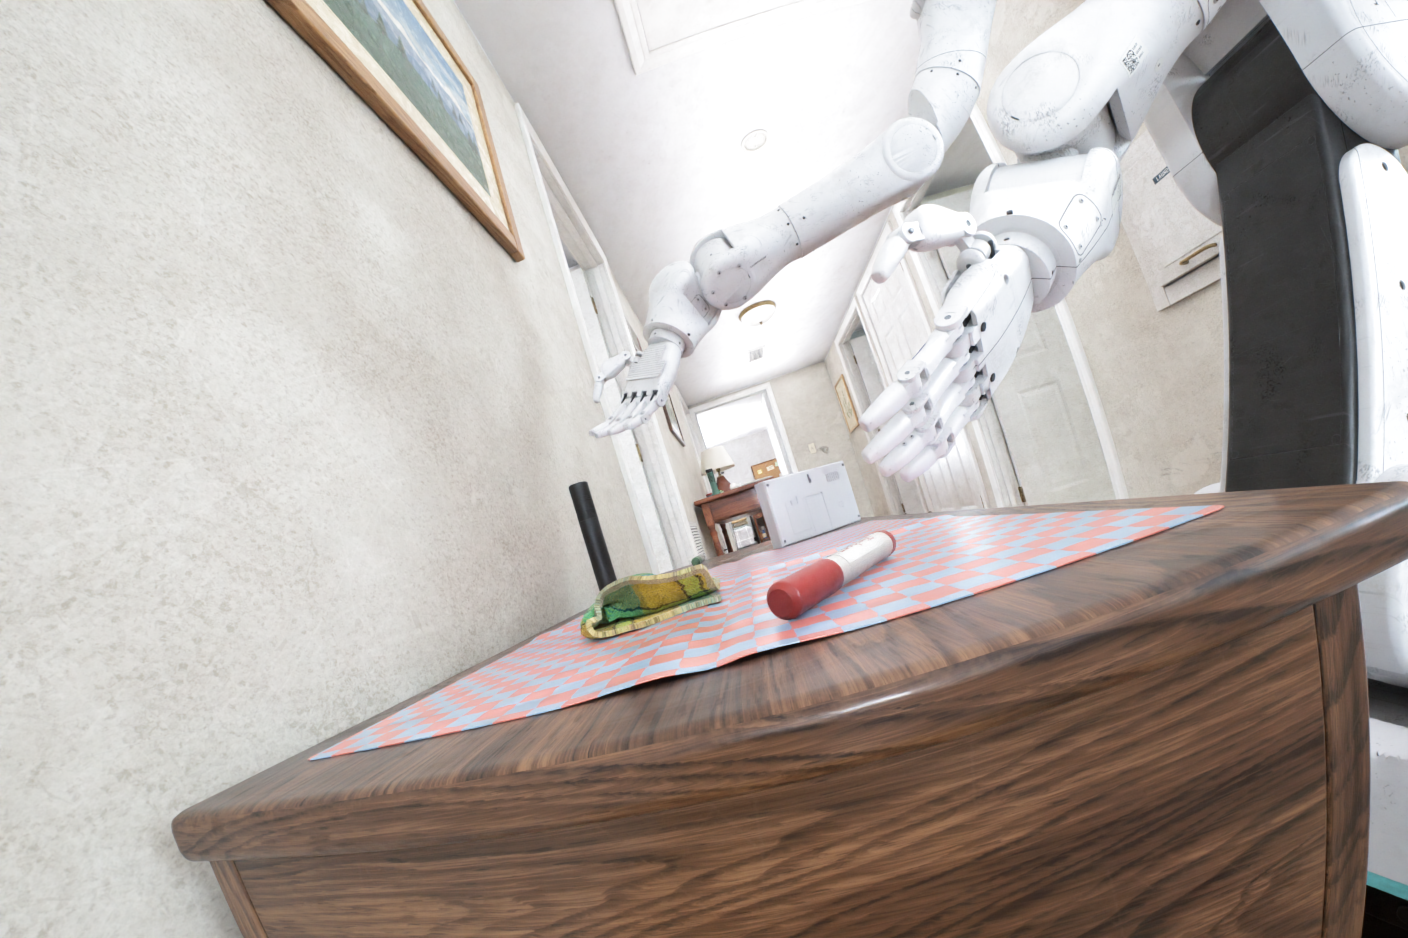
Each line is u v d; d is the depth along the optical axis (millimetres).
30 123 160
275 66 359
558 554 753
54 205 175
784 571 395
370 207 484
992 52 1375
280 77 365
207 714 215
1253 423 308
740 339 4140
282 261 343
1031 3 1118
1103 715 116
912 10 531
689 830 135
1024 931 121
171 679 203
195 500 240
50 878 127
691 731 125
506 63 1242
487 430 637
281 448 310
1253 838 108
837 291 3672
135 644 190
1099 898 117
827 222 616
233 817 153
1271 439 292
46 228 172
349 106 476
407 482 444
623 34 1256
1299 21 204
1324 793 103
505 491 640
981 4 479
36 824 130
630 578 335
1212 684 110
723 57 1425
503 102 1239
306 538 314
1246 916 108
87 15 184
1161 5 208
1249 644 108
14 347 156
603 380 705
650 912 138
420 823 136
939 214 254
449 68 812
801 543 662
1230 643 109
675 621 296
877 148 568
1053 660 107
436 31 775
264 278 322
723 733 122
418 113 628
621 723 144
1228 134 299
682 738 124
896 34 1436
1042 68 260
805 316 4019
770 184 2193
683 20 1251
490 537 568
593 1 1126
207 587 235
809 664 145
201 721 211
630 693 175
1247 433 314
